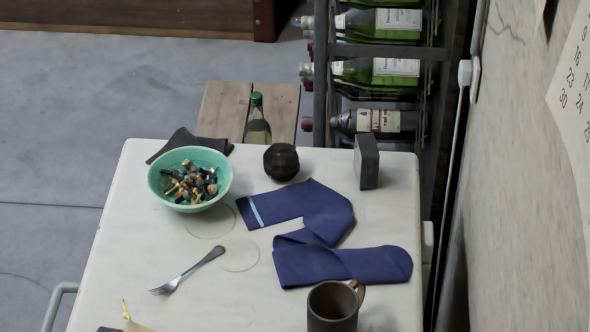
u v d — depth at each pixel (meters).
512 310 1.288
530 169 1.217
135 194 1.772
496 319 1.415
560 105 0.993
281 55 3.516
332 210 1.727
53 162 3.101
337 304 1.524
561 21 1.080
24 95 3.354
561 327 0.995
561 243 1.016
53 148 3.151
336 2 2.162
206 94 2.643
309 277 1.612
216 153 1.765
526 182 1.239
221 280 1.620
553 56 1.114
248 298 1.591
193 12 3.516
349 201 1.741
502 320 1.363
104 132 3.208
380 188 1.780
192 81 3.407
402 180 1.795
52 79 3.420
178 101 3.325
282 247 1.650
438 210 2.081
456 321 1.923
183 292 1.602
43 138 3.187
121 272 1.634
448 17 1.897
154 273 1.632
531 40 1.261
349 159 1.839
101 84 3.397
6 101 3.331
